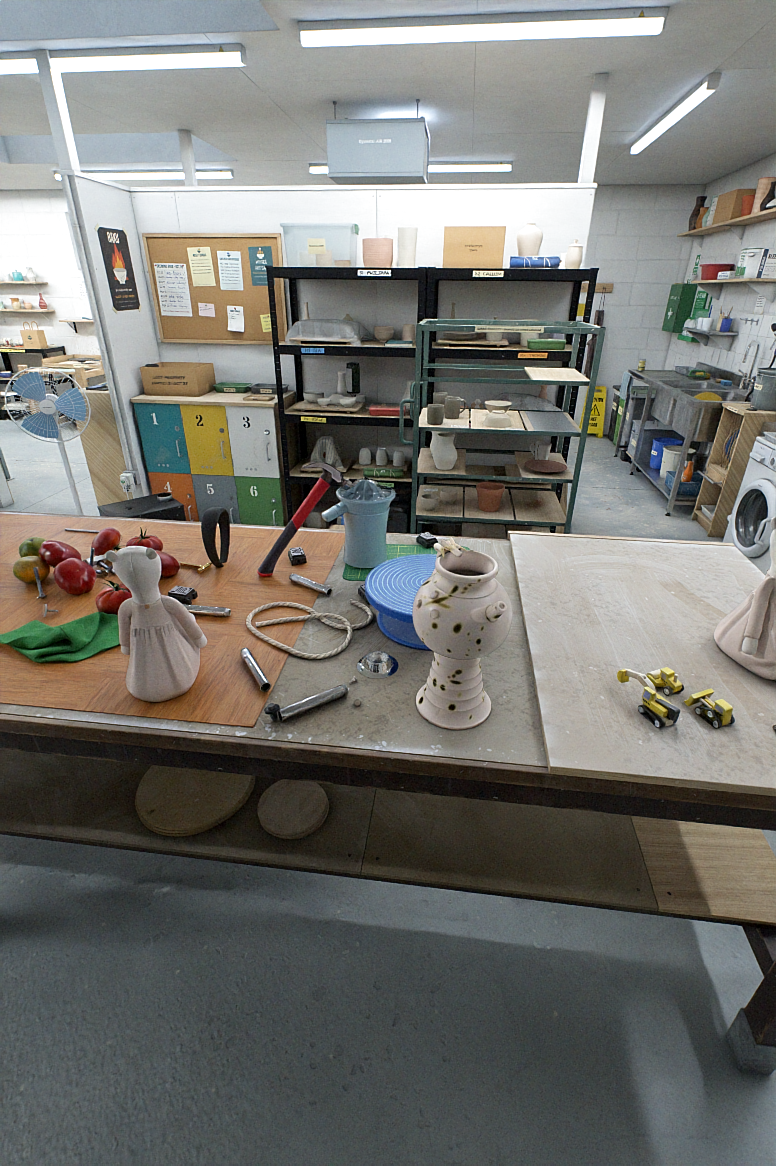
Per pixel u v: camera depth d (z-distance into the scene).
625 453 5.775
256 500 3.605
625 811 0.925
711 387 4.792
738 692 1.031
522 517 2.873
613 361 6.449
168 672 0.998
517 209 3.078
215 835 1.393
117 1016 1.347
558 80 2.892
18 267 6.760
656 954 1.486
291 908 1.587
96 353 7.144
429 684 0.985
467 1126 1.176
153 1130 1.166
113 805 1.470
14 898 1.604
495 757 0.905
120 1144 1.146
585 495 4.837
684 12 2.177
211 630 1.229
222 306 3.494
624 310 6.192
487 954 1.482
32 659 1.110
